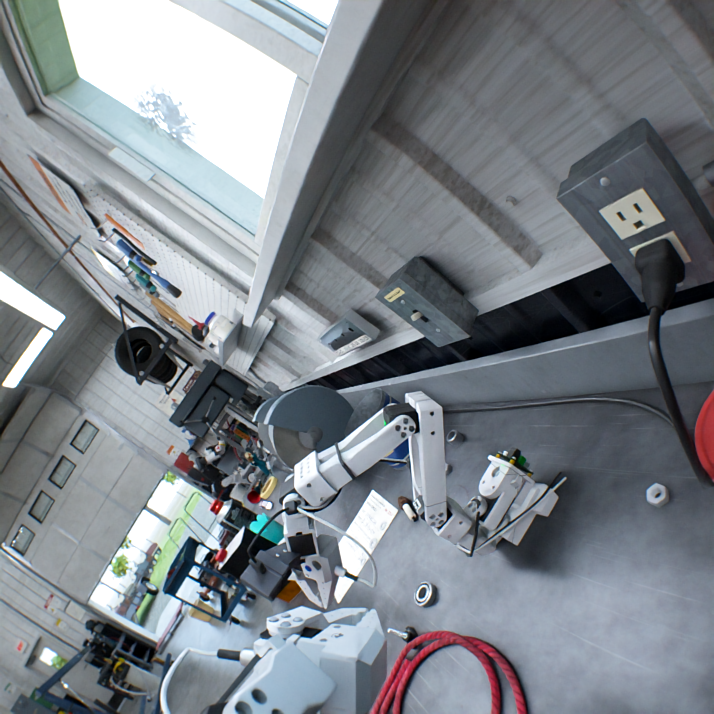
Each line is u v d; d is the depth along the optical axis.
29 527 4.702
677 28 0.113
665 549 0.231
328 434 0.855
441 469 0.346
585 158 0.210
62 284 4.234
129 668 3.362
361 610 0.224
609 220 0.201
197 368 4.219
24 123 0.698
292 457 0.836
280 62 0.309
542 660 0.257
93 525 5.139
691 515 0.228
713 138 0.156
